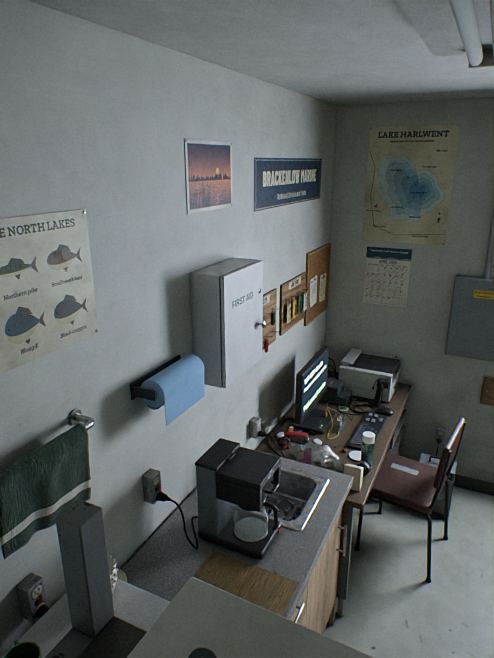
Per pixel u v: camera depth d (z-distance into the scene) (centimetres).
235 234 220.2
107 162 142.4
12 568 131.9
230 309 192.9
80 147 132.5
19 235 118.9
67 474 132.3
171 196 172.8
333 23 131.7
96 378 151.1
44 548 141.4
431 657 238.3
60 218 129.4
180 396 173.1
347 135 325.3
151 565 176.0
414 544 308.5
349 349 369.1
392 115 310.0
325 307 361.5
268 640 40.7
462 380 339.1
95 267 144.0
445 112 296.9
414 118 305.1
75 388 143.6
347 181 334.0
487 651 241.2
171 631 41.6
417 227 322.7
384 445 279.2
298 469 229.8
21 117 115.2
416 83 233.2
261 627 41.9
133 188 154.1
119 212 149.9
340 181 336.0
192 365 179.8
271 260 261.3
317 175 307.6
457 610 263.2
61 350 136.6
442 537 314.1
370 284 347.3
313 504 206.3
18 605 135.6
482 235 307.5
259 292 215.0
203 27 135.3
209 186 194.0
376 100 297.6
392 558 297.7
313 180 302.3
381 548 305.4
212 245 203.2
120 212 150.3
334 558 233.0
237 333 201.6
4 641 132.9
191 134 178.5
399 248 331.8
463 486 360.7
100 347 150.7
